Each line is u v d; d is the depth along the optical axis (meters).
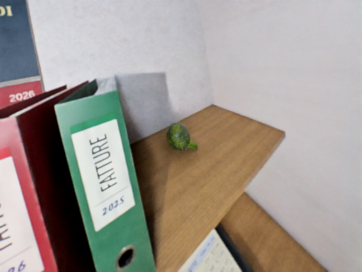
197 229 0.183
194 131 0.431
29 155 0.103
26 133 0.105
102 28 0.397
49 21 0.332
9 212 0.093
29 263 0.096
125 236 0.135
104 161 0.128
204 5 0.574
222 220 0.438
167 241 0.176
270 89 0.377
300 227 0.353
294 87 0.321
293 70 0.317
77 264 0.132
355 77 0.230
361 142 0.234
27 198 0.098
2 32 0.285
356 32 0.220
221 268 0.333
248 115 0.461
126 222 0.136
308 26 0.278
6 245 0.091
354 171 0.247
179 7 0.548
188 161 0.312
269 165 0.414
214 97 0.621
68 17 0.354
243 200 0.485
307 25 0.279
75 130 0.118
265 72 0.383
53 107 0.155
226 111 0.523
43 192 0.109
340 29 0.237
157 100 0.480
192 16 0.583
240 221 0.426
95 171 0.124
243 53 0.441
